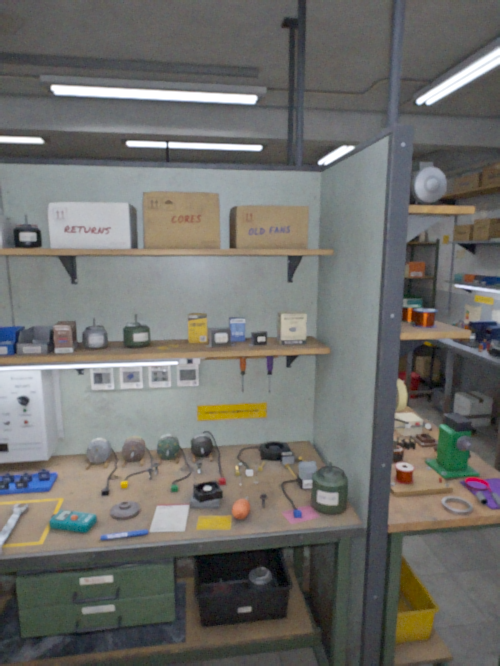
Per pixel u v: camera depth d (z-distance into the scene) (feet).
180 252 5.128
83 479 5.545
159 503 5.031
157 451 6.014
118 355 5.246
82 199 5.635
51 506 4.967
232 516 4.792
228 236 5.974
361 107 12.265
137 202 5.734
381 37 8.174
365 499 4.775
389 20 7.561
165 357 5.330
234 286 6.110
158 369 6.082
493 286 13.439
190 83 10.435
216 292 6.091
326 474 4.875
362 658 4.950
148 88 10.240
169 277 5.965
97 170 5.597
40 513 4.837
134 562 4.444
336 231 5.465
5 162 5.427
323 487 4.768
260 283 6.153
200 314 5.883
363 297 4.689
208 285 6.058
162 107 11.830
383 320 4.222
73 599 4.250
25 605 4.300
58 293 5.804
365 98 11.523
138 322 5.688
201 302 6.087
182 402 6.311
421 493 5.226
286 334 5.766
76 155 18.824
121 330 6.006
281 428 6.598
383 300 4.197
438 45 8.491
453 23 7.657
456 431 5.559
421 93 10.796
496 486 5.379
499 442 11.462
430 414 15.595
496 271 14.451
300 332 5.788
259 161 20.033
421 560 8.316
